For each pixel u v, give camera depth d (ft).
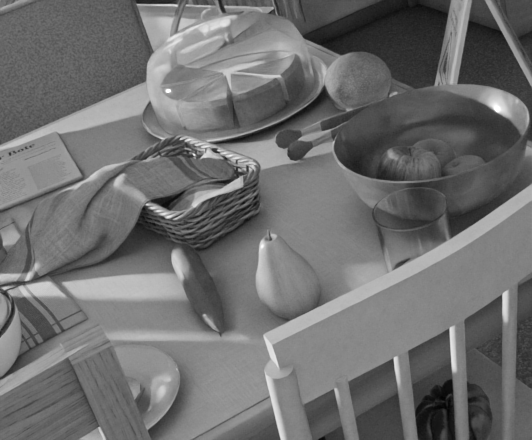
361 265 3.789
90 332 2.638
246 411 3.265
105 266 4.241
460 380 3.292
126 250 4.309
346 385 2.958
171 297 3.924
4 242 4.626
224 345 3.585
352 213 4.111
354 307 2.858
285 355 2.824
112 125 5.460
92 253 4.349
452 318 3.038
